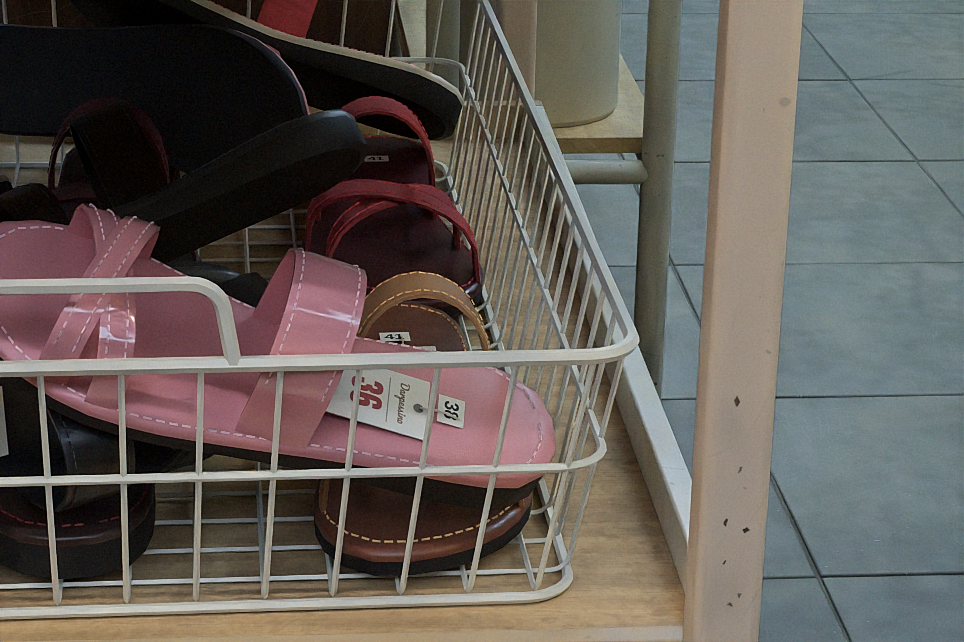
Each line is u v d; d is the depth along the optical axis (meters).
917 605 1.755
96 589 0.964
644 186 1.706
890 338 2.240
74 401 0.901
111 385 0.895
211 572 0.979
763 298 0.817
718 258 0.812
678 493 1.006
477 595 0.955
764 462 0.840
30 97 1.393
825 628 1.720
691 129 2.844
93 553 0.953
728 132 0.796
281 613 0.949
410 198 1.246
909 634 1.714
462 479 0.940
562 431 1.117
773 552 1.830
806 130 2.851
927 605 1.755
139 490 0.989
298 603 0.948
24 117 1.394
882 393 2.119
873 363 2.183
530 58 1.533
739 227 0.807
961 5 3.432
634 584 0.977
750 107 0.792
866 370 2.167
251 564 0.987
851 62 3.135
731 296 0.816
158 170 1.161
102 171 1.158
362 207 1.246
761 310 0.819
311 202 1.289
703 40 3.222
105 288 0.868
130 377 0.917
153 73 1.366
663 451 1.045
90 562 0.954
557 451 1.096
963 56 3.174
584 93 1.729
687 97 2.970
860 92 3.010
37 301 0.924
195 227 1.183
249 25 1.376
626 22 3.303
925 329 2.263
